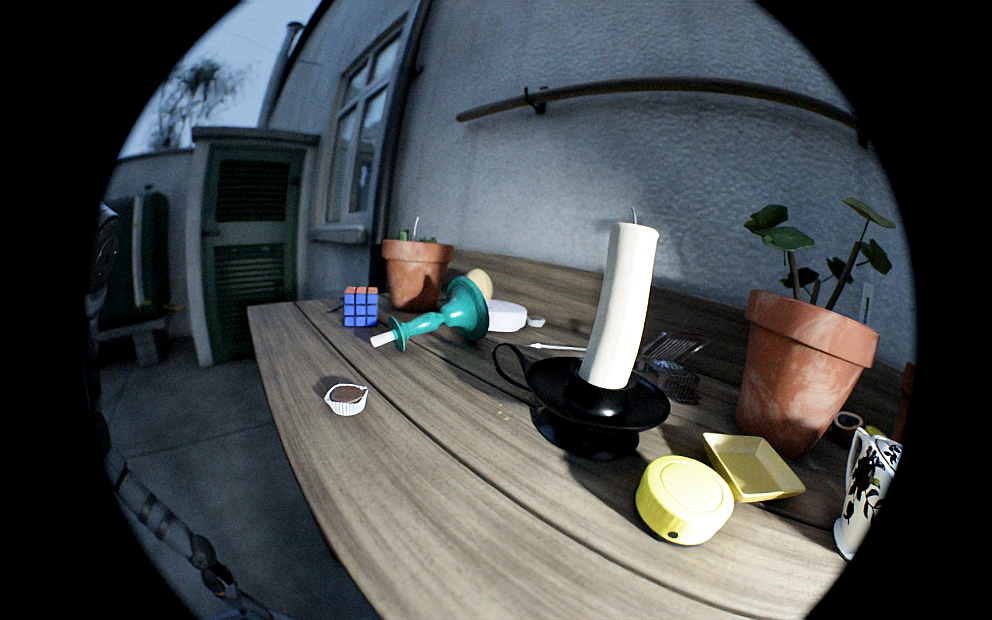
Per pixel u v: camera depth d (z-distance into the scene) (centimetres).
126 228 81.7
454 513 14.9
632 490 17.8
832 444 20.5
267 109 165.5
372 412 23.3
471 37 65.0
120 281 86.9
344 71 140.3
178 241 157.8
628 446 22.2
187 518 52.5
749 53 23.9
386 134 87.6
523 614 9.2
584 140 52.0
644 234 19.0
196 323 140.9
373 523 13.0
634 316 20.7
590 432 22.8
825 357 15.5
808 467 17.5
